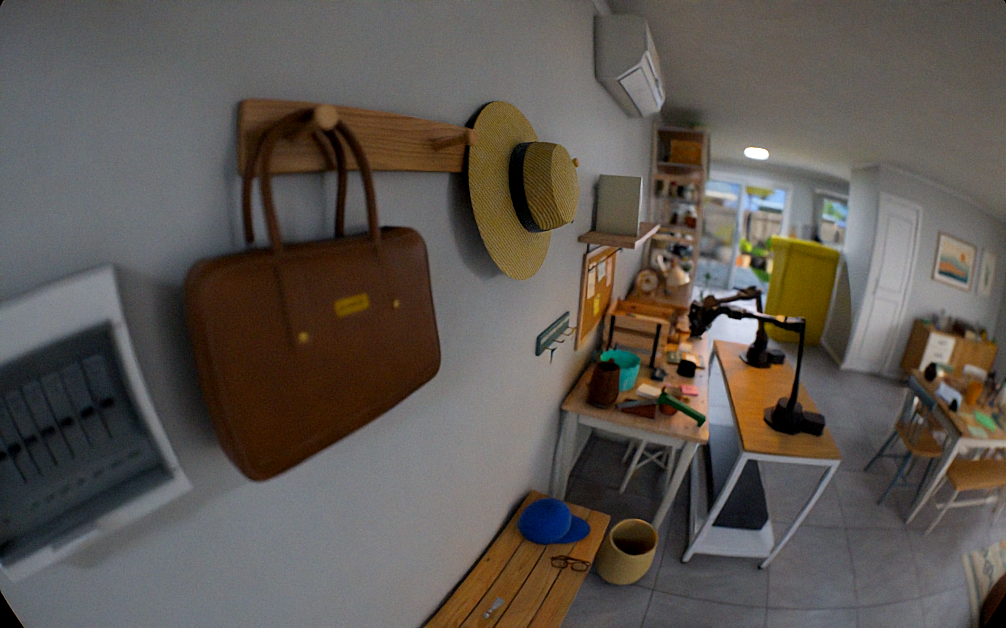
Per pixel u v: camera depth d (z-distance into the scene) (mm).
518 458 1137
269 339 249
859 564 836
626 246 1191
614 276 1930
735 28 1064
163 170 207
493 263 767
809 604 785
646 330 1682
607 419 1342
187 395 259
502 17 607
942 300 1941
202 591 231
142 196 194
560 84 920
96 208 154
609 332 1775
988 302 1374
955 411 789
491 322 805
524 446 1166
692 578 1166
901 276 2291
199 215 252
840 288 3253
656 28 1288
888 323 2481
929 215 1893
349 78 365
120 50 121
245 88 256
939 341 1800
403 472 601
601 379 1348
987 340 1285
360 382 330
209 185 255
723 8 933
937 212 1804
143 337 214
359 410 334
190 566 228
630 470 1731
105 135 143
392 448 567
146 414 179
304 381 274
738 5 870
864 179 2566
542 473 1455
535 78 783
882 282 2460
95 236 158
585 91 1118
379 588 562
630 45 1090
